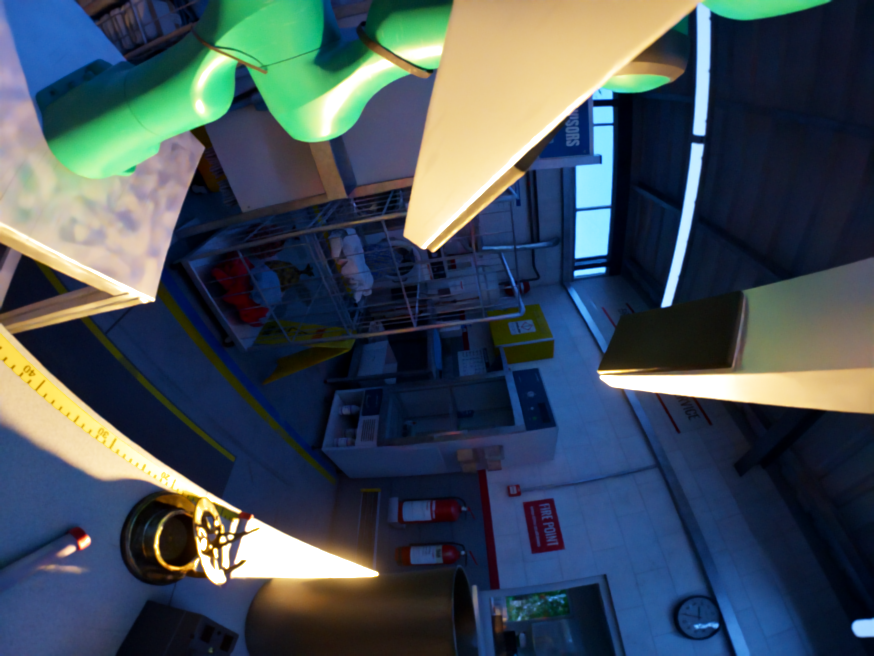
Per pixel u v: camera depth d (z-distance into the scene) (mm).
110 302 442
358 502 2434
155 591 236
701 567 1568
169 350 1287
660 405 2710
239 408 1681
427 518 2117
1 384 168
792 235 1734
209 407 1458
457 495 2393
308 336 1903
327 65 295
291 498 1908
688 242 2470
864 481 1218
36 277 728
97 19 707
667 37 183
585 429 2683
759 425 2072
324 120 352
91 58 311
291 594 368
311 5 247
